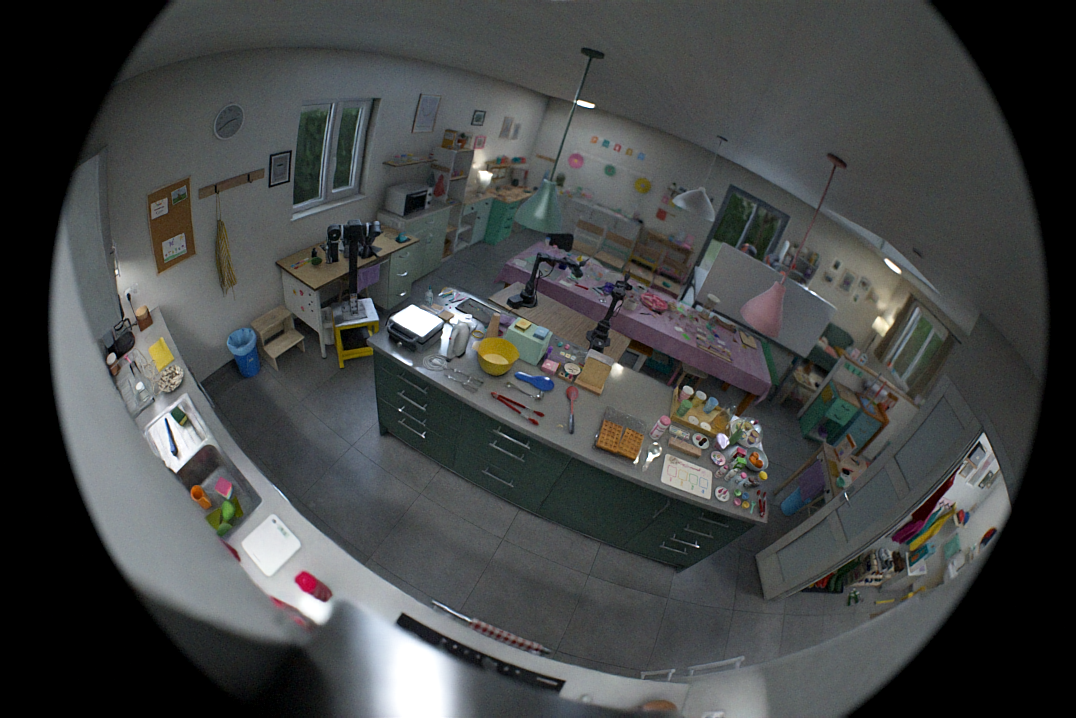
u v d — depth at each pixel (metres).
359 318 2.533
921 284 2.741
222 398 1.876
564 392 1.912
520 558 1.844
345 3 0.642
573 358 2.180
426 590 1.487
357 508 1.767
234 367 2.154
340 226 2.179
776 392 3.945
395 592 0.829
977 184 0.203
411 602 0.818
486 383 1.805
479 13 0.850
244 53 1.035
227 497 0.877
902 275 4.249
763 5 0.293
